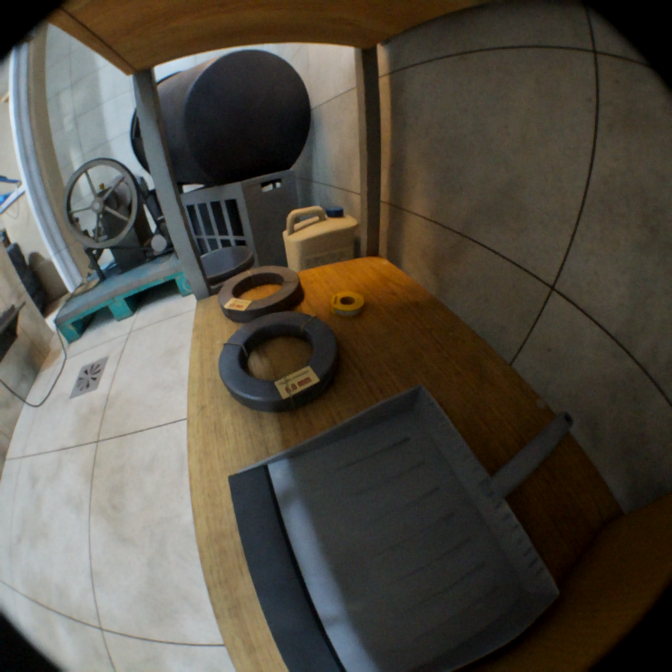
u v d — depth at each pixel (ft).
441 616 0.315
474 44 0.409
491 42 0.342
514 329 0.959
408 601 0.371
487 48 0.380
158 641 0.380
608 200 0.350
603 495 0.392
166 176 0.973
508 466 0.484
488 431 0.727
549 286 0.717
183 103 1.189
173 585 0.685
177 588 0.677
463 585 0.371
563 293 0.660
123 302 2.428
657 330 0.285
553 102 0.335
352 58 1.106
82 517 0.830
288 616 0.360
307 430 0.814
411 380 0.937
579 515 0.392
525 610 0.212
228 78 1.245
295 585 0.427
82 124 2.083
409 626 0.312
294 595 0.406
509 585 0.324
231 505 0.618
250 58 1.195
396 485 0.636
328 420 0.839
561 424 0.500
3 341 1.276
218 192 2.095
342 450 0.739
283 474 0.686
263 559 0.489
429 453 0.699
